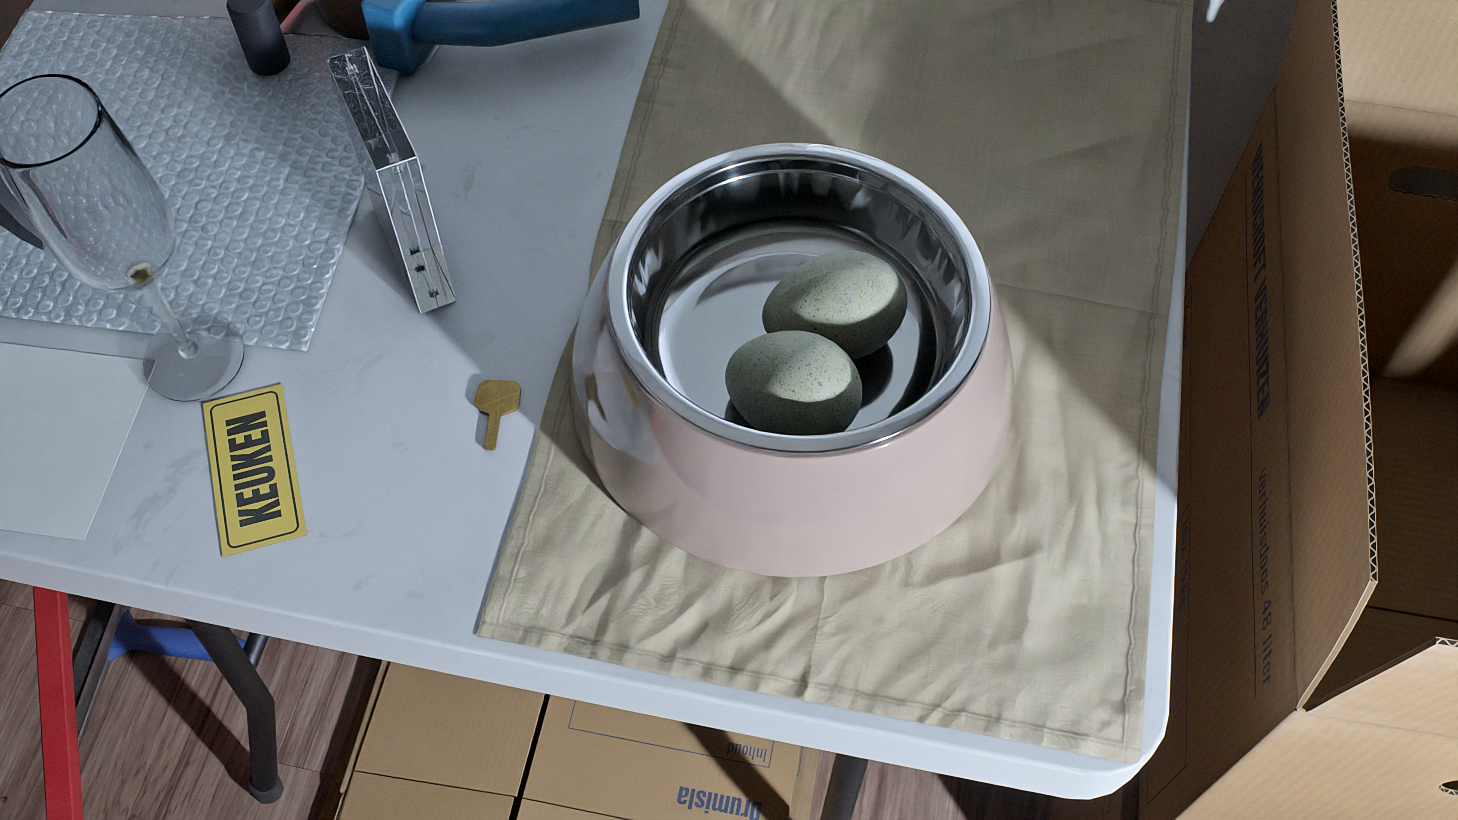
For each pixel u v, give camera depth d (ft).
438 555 2.378
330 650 4.774
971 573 2.363
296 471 2.463
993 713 2.232
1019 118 2.921
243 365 2.582
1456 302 3.753
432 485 2.450
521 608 2.324
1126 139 2.891
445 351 2.601
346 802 4.380
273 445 2.489
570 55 3.015
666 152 2.863
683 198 2.460
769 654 2.283
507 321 2.638
